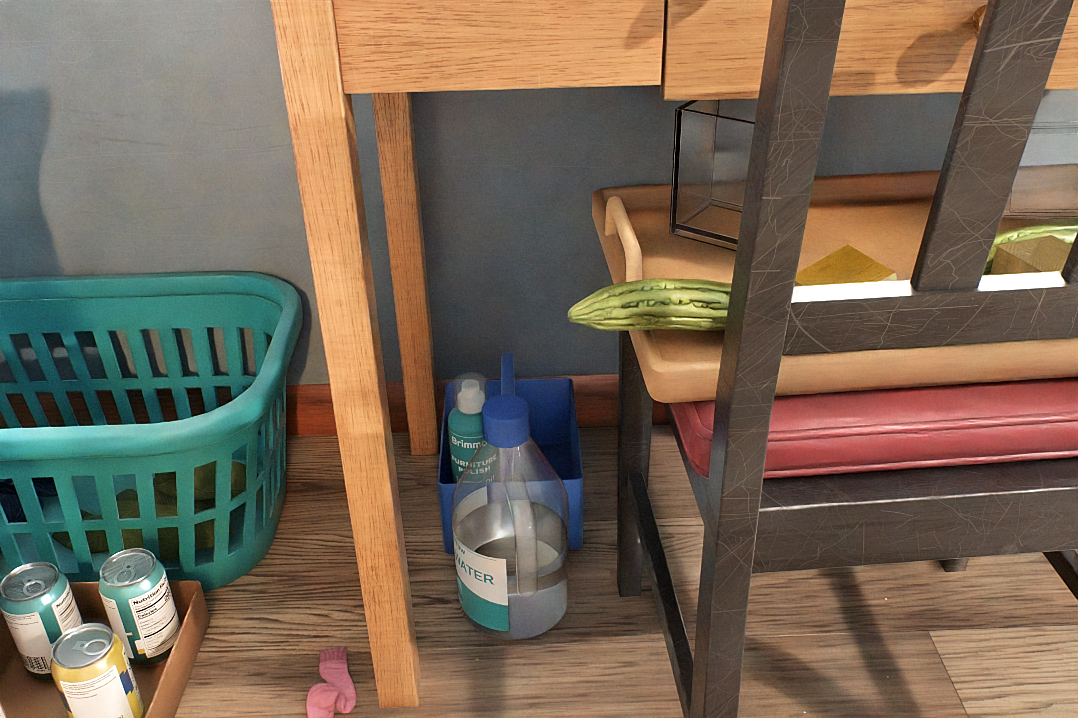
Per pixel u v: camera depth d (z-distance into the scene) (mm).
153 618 1059
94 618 1154
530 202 1286
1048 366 696
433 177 1264
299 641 1127
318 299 793
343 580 1207
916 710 1034
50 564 1057
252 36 1167
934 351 684
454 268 1332
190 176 1253
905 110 1239
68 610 1052
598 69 712
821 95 476
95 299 1296
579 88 1211
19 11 1143
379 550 933
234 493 1266
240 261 1316
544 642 1119
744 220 541
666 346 738
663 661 1094
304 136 724
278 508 1280
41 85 1188
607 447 1419
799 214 516
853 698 1048
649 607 1161
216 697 1064
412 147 1178
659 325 699
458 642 1122
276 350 1132
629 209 943
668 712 1037
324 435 1456
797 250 530
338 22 689
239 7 1149
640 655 1101
